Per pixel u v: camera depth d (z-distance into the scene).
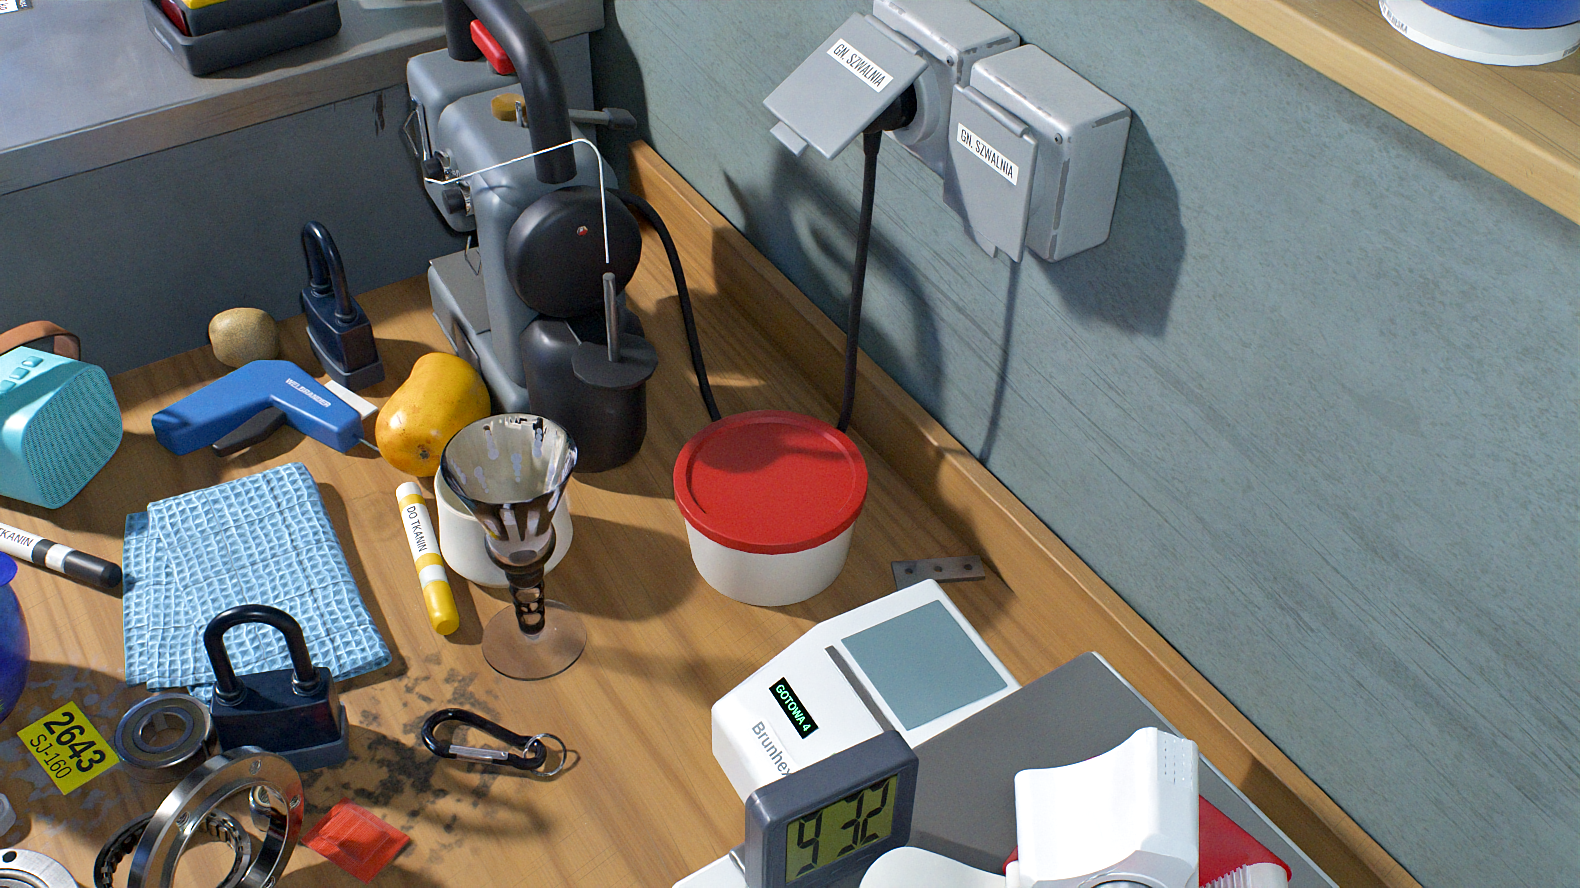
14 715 0.953
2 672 0.908
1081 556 0.991
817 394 1.183
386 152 1.279
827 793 0.672
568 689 0.975
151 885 0.778
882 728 0.851
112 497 1.089
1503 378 0.663
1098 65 0.810
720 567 1.011
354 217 1.298
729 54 1.150
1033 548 0.997
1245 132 0.739
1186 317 0.823
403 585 1.035
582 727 0.954
